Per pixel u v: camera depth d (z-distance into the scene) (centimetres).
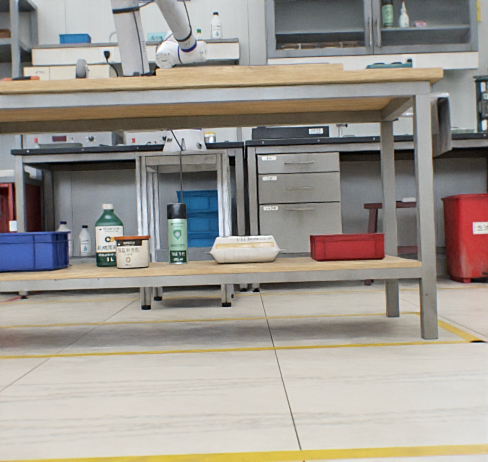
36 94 210.0
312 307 303.4
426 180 210.3
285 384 157.0
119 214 455.4
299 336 224.7
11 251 227.0
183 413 135.0
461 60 429.4
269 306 312.8
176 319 278.1
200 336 231.7
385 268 210.4
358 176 455.7
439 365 171.9
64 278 210.1
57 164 447.8
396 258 233.8
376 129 455.7
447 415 127.5
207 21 455.3
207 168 355.1
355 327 240.2
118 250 224.8
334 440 114.9
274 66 209.2
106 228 243.0
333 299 333.4
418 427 120.6
